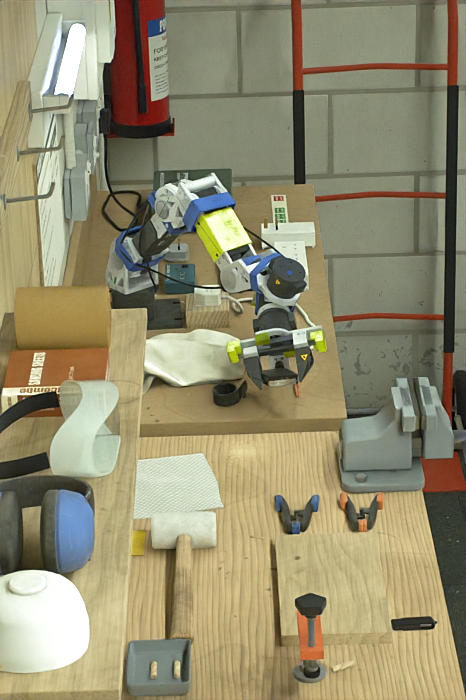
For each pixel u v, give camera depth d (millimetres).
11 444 2280
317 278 3952
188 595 2804
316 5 5022
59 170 3644
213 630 2770
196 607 2827
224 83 5100
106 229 4240
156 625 2786
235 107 5124
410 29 5049
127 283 3717
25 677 1839
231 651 2720
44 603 1852
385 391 5458
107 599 1962
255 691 2629
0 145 2739
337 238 5275
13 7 2996
